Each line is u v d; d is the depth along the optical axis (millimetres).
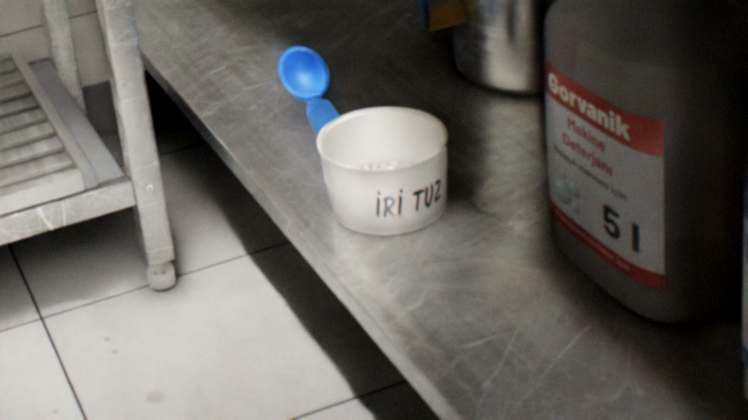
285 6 1778
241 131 1474
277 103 1522
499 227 1223
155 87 1999
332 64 1593
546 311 1101
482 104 1442
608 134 1040
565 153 1111
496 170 1314
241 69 1620
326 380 1409
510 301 1120
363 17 1704
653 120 994
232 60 1648
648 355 1031
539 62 1415
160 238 1578
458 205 1268
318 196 1323
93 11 1936
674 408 974
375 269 1194
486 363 1053
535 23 1399
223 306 1560
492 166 1322
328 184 1264
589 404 992
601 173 1064
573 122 1086
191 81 1612
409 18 1679
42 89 1762
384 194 1218
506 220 1232
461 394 1025
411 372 1071
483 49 1443
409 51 1591
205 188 1816
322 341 1471
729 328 1045
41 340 1556
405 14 1692
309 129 1453
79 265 1690
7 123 1692
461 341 1083
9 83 1807
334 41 1651
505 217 1236
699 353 1024
